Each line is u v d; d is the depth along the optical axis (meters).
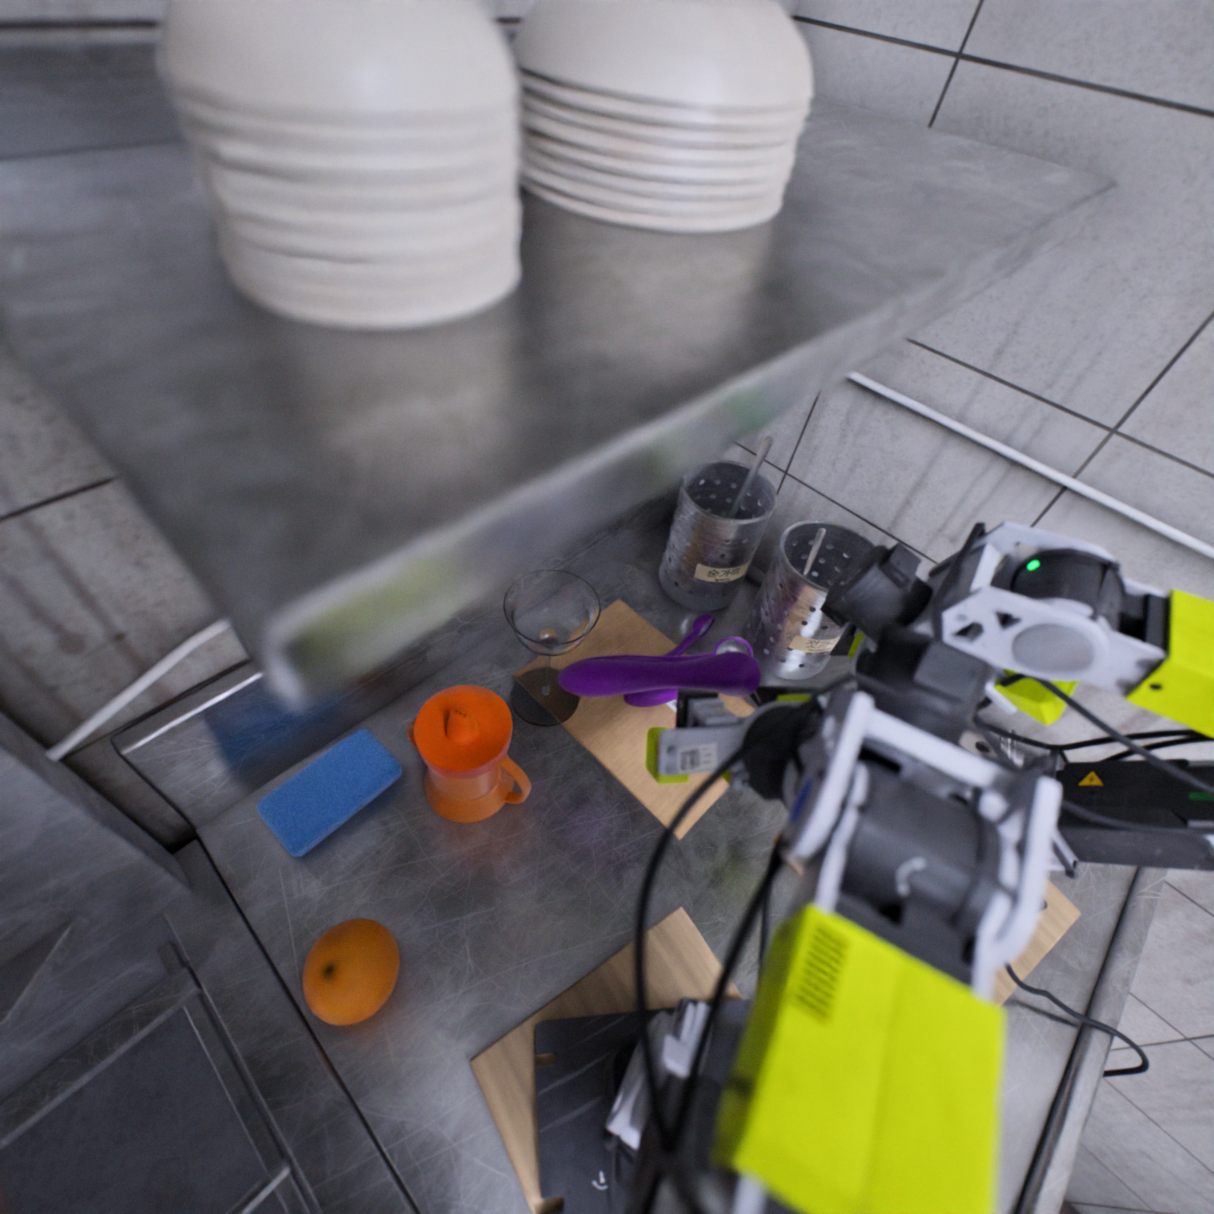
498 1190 0.436
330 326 0.194
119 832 0.440
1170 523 0.524
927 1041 0.192
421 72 0.158
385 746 0.644
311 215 0.172
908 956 0.210
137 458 0.146
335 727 0.635
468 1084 0.472
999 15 0.450
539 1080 0.463
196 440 0.152
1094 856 0.433
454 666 0.717
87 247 0.213
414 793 0.615
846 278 0.262
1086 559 0.368
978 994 0.205
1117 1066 0.865
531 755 0.653
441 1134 0.452
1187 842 0.386
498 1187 0.437
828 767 0.247
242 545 0.131
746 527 0.700
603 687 0.506
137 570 0.411
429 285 0.194
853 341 0.245
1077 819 0.432
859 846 0.229
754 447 0.789
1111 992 0.548
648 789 0.637
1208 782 0.397
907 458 0.656
